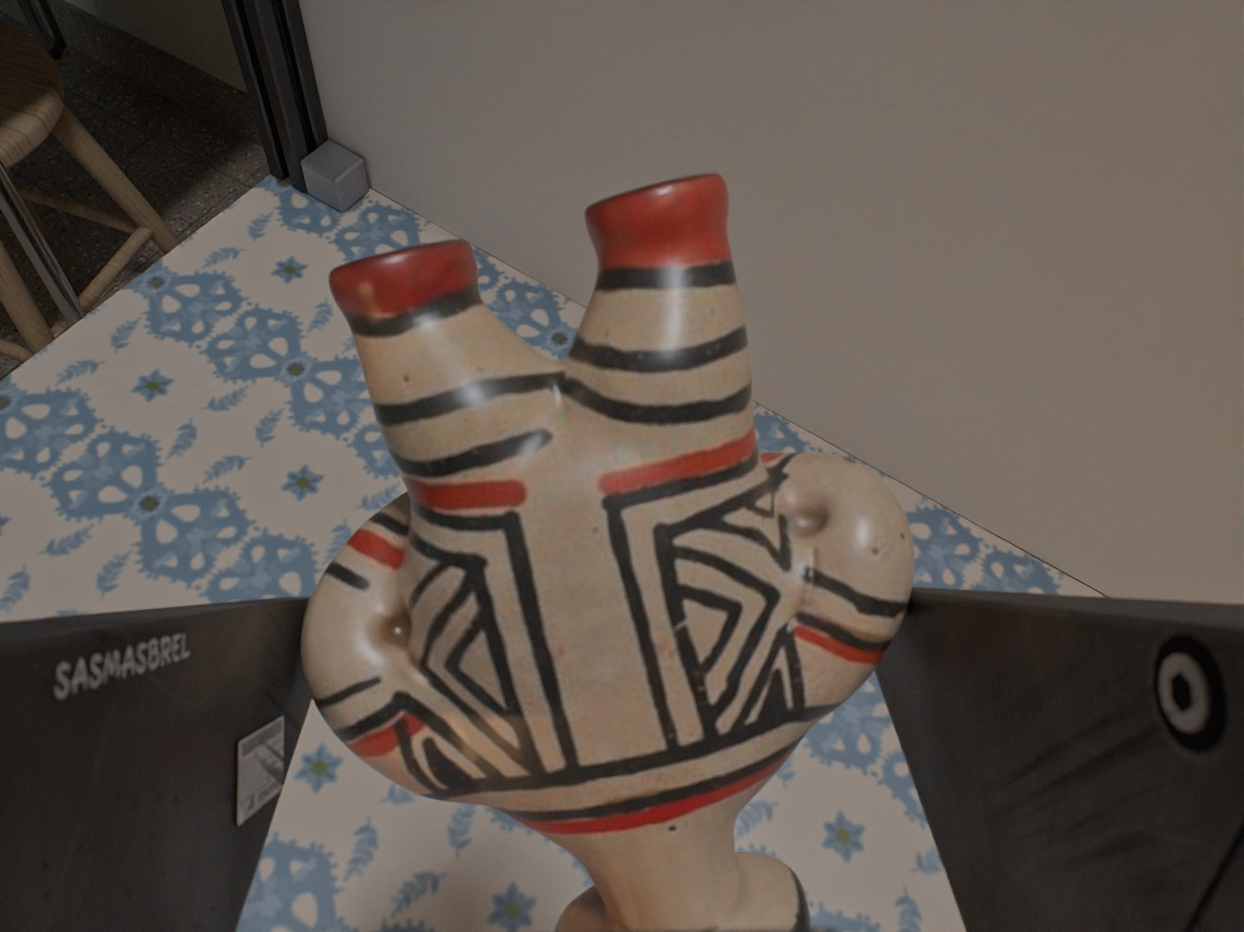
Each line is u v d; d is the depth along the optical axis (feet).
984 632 0.355
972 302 1.442
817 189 1.451
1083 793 0.285
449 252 0.409
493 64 1.639
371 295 0.397
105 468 1.705
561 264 1.926
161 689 0.315
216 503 1.688
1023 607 0.322
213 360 1.842
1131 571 1.659
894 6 1.193
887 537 0.420
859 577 0.416
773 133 1.423
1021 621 0.324
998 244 1.348
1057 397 1.481
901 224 1.413
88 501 1.670
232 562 1.633
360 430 1.789
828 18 1.251
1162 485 1.491
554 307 1.980
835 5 1.233
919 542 1.764
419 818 1.447
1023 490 1.662
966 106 1.232
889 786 1.530
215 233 2.006
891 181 1.371
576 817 0.429
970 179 1.301
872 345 1.615
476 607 0.406
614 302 0.399
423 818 1.448
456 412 0.393
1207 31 1.031
